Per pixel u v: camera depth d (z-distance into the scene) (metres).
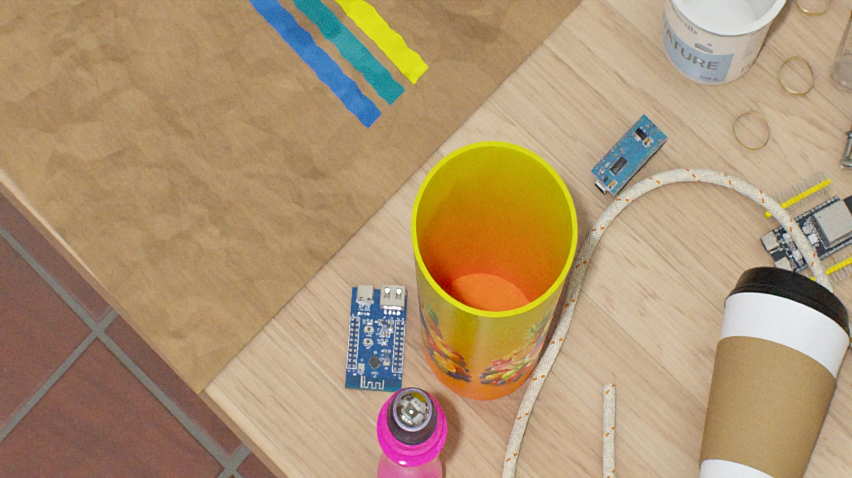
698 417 1.160
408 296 1.181
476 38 1.233
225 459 1.935
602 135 1.216
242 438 1.167
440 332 1.094
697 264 1.190
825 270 1.188
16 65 1.223
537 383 1.158
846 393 1.166
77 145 1.206
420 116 1.215
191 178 1.200
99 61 1.224
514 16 1.238
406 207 1.199
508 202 1.116
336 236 1.189
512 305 1.177
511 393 1.163
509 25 1.236
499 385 1.140
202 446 1.937
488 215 1.130
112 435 1.938
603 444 1.149
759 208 1.202
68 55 1.225
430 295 1.063
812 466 1.152
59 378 1.956
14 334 1.970
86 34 1.230
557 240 1.097
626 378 1.167
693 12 1.240
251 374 1.164
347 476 1.145
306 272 1.181
